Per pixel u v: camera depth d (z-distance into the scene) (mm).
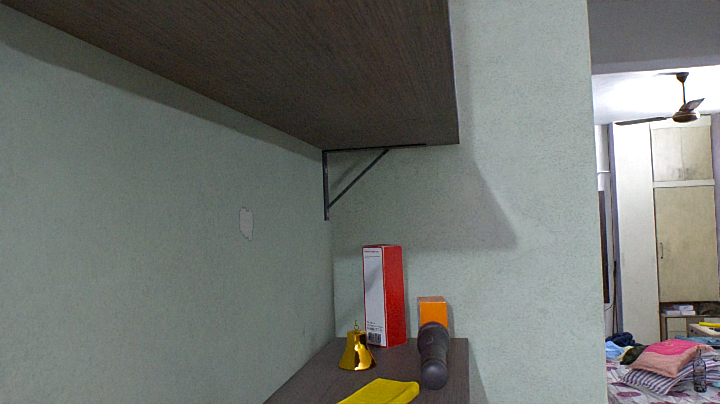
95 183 320
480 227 837
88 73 318
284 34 318
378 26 311
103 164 329
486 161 838
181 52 343
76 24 287
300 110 539
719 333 5249
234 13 283
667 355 3985
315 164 808
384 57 372
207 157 465
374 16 295
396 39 335
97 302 317
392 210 866
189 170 434
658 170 6515
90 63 320
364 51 357
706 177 6402
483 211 837
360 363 671
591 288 802
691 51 2707
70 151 301
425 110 563
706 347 4063
